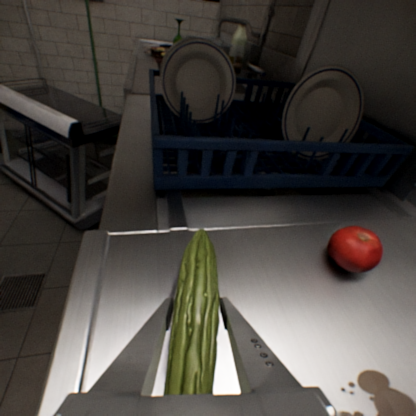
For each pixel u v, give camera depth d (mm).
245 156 440
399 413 200
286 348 230
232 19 1129
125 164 460
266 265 305
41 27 1809
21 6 1712
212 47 569
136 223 341
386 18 515
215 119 634
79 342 200
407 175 476
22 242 1300
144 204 375
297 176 440
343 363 226
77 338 202
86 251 272
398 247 364
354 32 596
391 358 234
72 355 193
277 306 263
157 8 1857
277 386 91
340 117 530
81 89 2145
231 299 263
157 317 153
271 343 232
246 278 286
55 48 1911
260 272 296
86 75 2078
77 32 1868
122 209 360
